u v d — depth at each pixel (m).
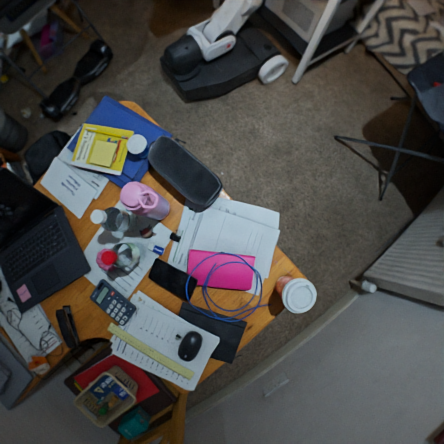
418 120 1.419
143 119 0.743
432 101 0.666
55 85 1.428
